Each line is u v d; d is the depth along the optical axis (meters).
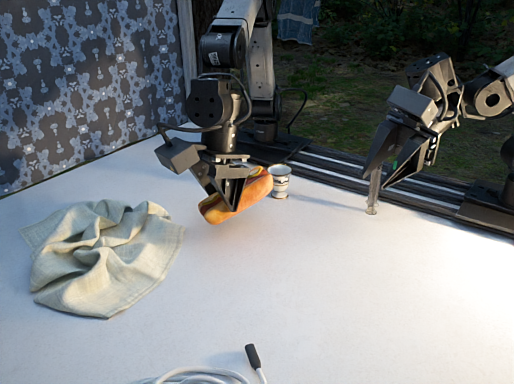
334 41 7.309
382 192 0.952
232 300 0.688
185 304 0.681
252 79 1.023
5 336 0.625
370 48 6.498
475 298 0.690
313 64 5.835
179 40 1.291
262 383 0.534
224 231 0.858
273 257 0.784
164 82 1.296
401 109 0.694
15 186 1.002
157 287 0.715
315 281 0.727
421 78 0.699
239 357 0.592
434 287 0.713
